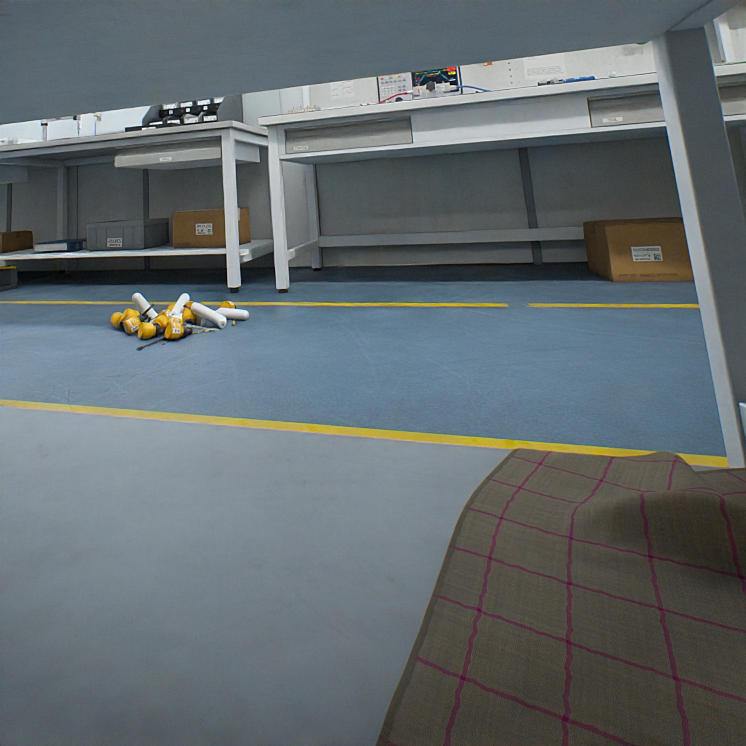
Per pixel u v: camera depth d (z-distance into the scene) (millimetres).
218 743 249
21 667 297
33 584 363
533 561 353
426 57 750
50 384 1326
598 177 2692
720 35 2542
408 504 428
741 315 630
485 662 281
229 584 351
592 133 2138
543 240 2734
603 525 376
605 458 473
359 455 512
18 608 342
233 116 3194
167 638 311
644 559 348
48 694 280
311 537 394
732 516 341
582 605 314
